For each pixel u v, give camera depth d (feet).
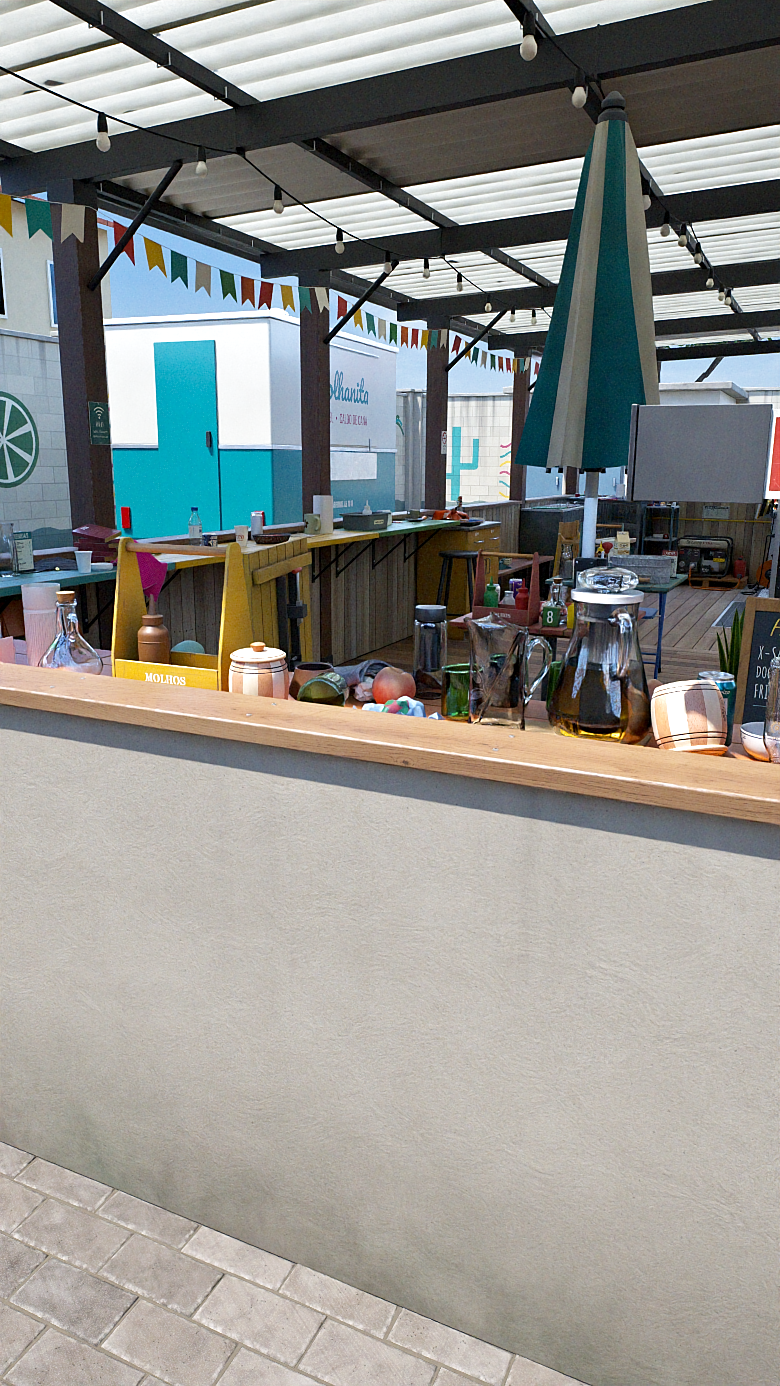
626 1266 4.650
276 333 29.380
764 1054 4.128
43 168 13.242
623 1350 4.761
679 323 29.399
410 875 4.708
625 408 8.387
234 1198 5.720
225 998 5.409
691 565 35.642
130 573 6.172
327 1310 5.252
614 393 8.448
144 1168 6.010
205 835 5.218
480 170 15.299
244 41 10.738
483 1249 5.002
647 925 4.233
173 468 31.231
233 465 30.445
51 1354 4.978
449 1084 4.872
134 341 30.833
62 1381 4.832
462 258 21.594
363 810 4.745
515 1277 4.951
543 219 17.059
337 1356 4.982
